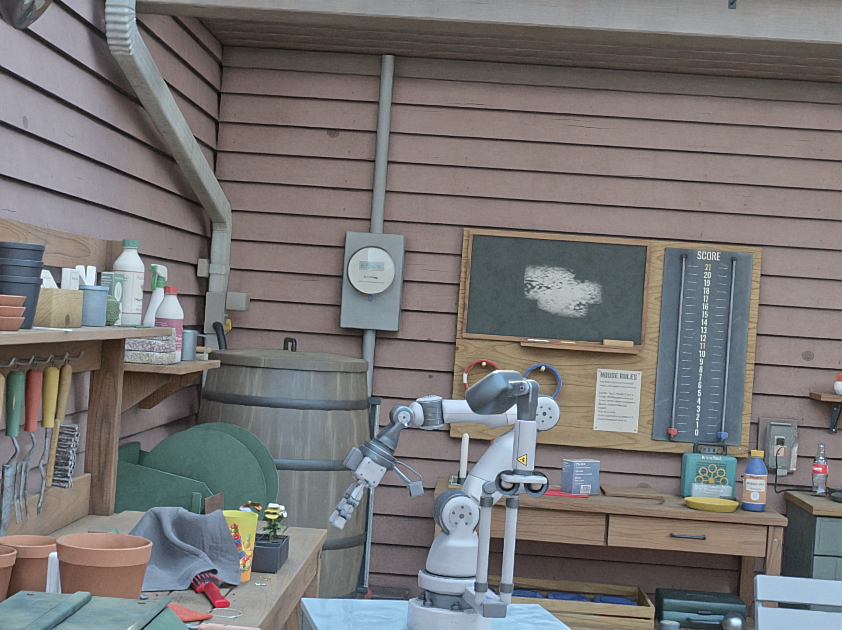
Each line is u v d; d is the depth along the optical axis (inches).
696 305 187.71
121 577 85.22
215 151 194.90
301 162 192.08
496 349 189.06
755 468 174.91
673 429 185.99
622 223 190.04
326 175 191.71
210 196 173.61
